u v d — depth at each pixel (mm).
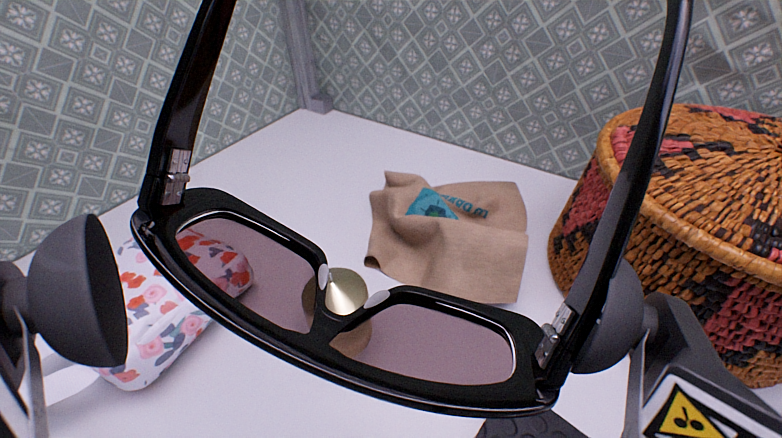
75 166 473
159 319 314
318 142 690
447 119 655
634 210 81
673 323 81
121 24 459
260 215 138
